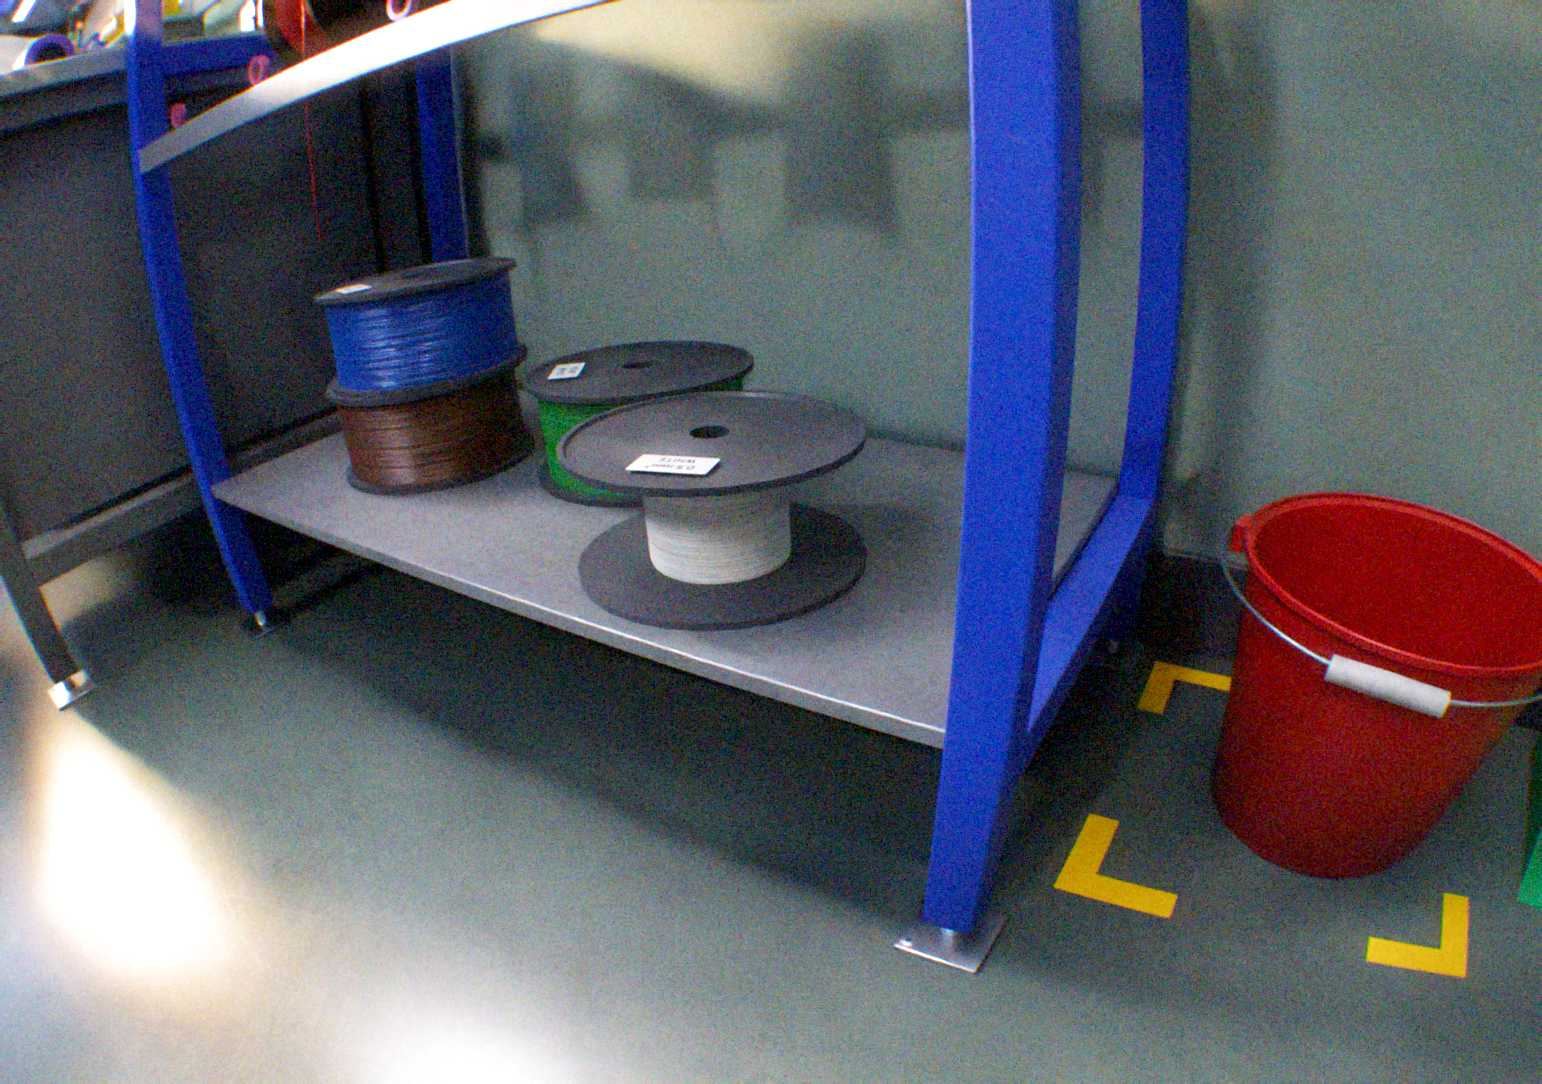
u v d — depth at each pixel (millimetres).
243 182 860
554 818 660
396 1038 448
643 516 682
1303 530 625
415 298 683
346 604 985
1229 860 575
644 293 984
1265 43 534
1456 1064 352
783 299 898
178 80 688
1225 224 638
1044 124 272
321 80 440
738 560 573
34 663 841
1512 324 532
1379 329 606
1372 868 522
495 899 575
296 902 552
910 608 553
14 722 722
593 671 853
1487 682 399
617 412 630
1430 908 486
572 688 826
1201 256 664
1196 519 781
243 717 769
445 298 697
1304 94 541
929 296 815
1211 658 826
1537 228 479
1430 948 451
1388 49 478
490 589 593
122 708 768
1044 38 254
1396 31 465
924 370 857
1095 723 747
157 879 549
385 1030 453
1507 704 381
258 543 1159
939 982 504
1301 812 522
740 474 511
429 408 736
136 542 1186
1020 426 336
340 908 552
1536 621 480
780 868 609
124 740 717
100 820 602
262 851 599
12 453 690
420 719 778
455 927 547
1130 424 710
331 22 607
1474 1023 378
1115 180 669
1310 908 516
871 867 607
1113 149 655
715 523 556
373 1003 473
